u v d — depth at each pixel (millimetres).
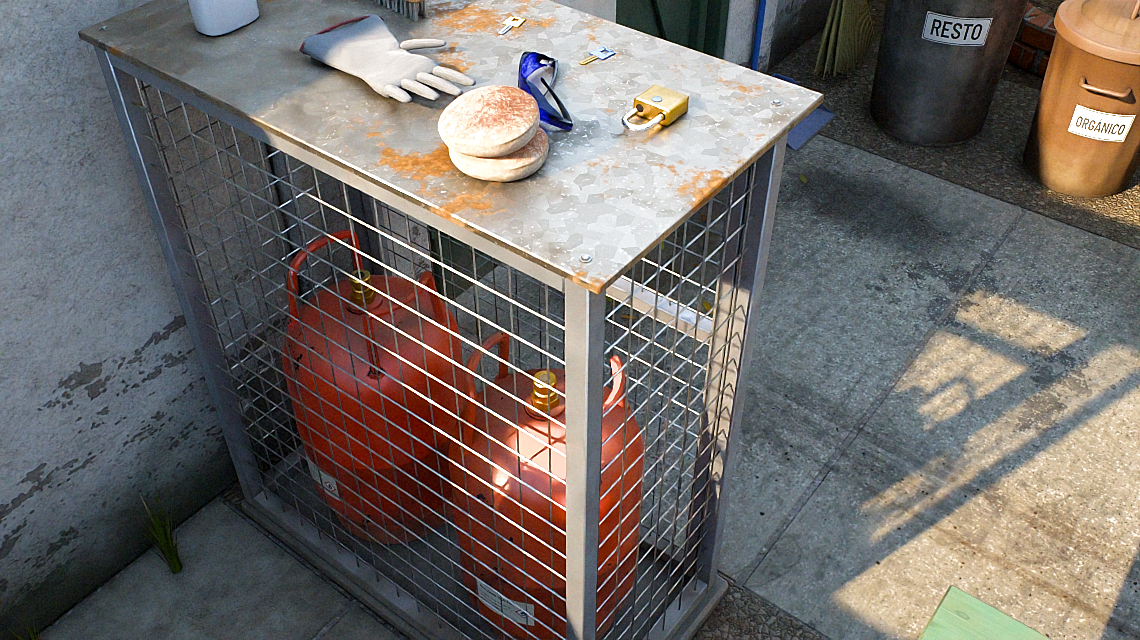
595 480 1205
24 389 1596
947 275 2567
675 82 1246
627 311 2468
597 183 1087
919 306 2480
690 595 1809
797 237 2684
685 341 2390
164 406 1844
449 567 1888
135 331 1721
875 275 2568
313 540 1897
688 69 1270
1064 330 2416
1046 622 1842
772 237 2684
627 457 1514
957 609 1348
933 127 2958
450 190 1077
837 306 2481
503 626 1590
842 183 2867
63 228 1534
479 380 2296
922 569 1926
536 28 1352
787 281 2551
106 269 1624
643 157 1124
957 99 2888
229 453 2037
